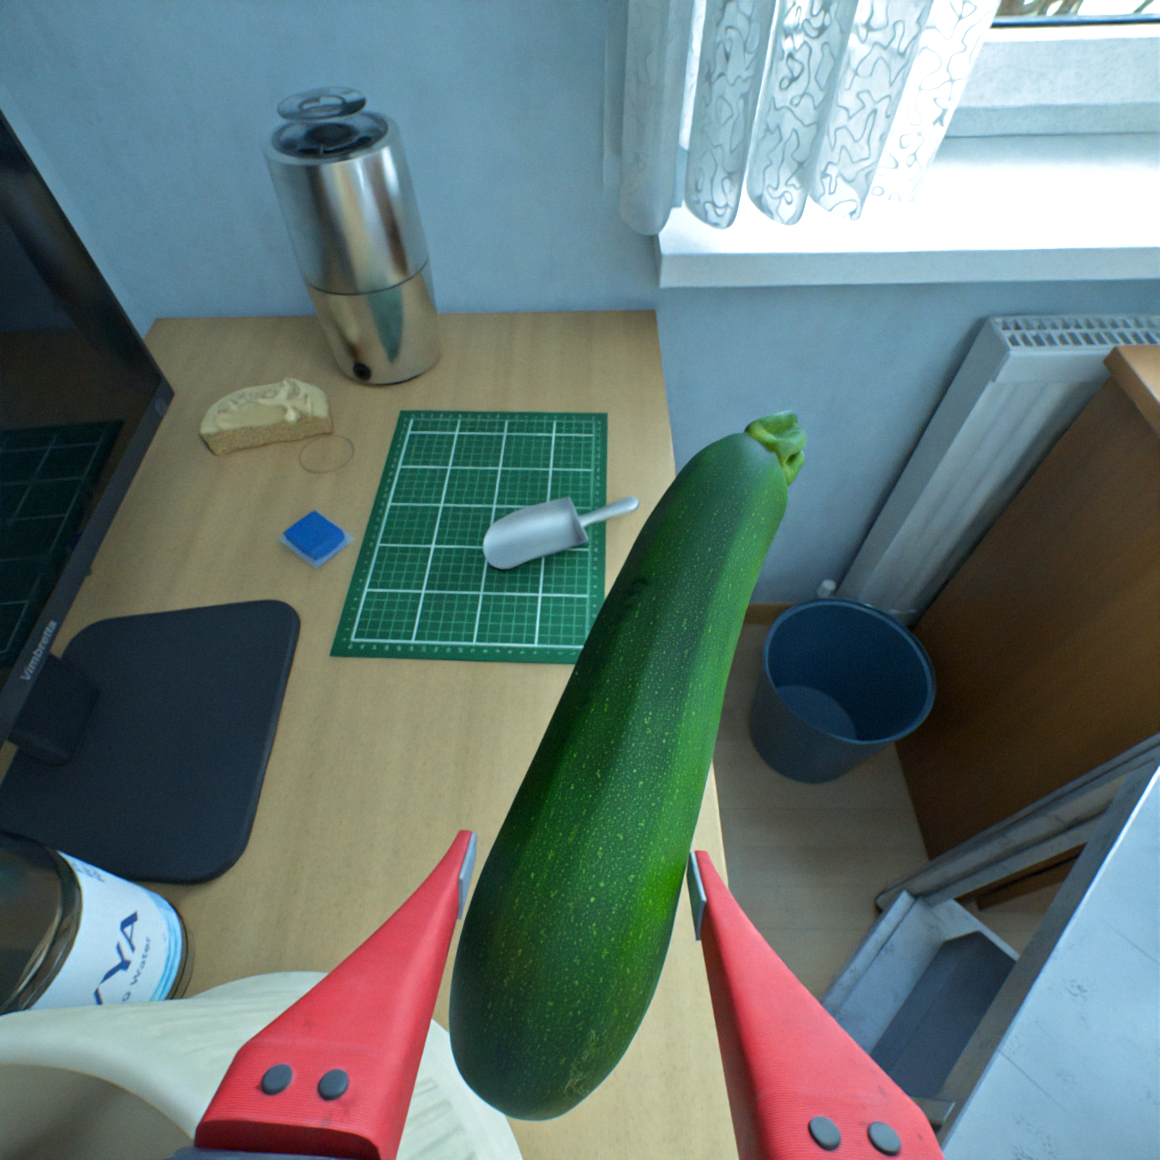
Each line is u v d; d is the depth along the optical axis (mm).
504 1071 143
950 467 916
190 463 673
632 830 157
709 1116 362
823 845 1144
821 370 906
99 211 745
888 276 693
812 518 1154
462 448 673
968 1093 411
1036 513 854
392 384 737
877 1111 104
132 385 497
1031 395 813
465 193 725
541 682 519
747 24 545
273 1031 110
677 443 1017
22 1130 283
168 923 381
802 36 594
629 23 484
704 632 175
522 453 666
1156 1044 419
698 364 900
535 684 518
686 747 168
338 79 641
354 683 523
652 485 639
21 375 395
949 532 1034
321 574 586
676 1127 360
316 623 556
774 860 1132
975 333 857
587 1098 368
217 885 438
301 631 552
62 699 466
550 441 676
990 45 725
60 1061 183
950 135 816
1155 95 761
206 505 639
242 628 539
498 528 592
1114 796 600
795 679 1302
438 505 628
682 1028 386
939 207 719
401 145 590
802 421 979
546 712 504
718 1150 354
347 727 501
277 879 439
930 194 736
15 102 660
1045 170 763
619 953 149
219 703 500
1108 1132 395
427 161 699
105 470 464
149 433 516
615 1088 370
